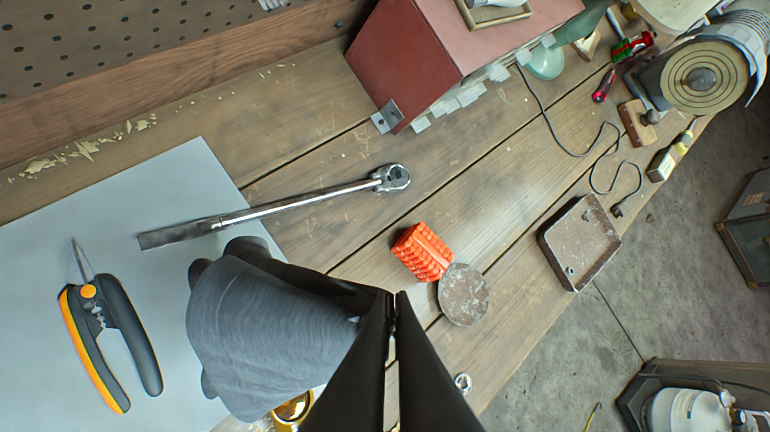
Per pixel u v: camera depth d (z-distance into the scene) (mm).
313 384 214
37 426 411
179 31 394
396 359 140
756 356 2685
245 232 547
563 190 855
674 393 1894
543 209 816
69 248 451
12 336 419
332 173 627
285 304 187
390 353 603
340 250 605
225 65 542
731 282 2751
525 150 831
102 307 451
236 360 213
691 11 652
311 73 651
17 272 432
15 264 433
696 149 2948
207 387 291
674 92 882
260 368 212
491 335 690
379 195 655
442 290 662
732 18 896
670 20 662
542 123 874
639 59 1077
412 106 630
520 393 1769
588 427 1896
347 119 661
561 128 899
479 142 779
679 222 2629
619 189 944
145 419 453
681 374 1792
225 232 536
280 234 570
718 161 3059
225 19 422
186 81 518
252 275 206
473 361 663
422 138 720
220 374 229
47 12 285
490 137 795
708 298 2582
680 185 2737
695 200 2780
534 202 809
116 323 452
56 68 339
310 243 587
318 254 588
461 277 686
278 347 191
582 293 2080
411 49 573
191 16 385
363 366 100
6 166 445
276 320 186
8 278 428
